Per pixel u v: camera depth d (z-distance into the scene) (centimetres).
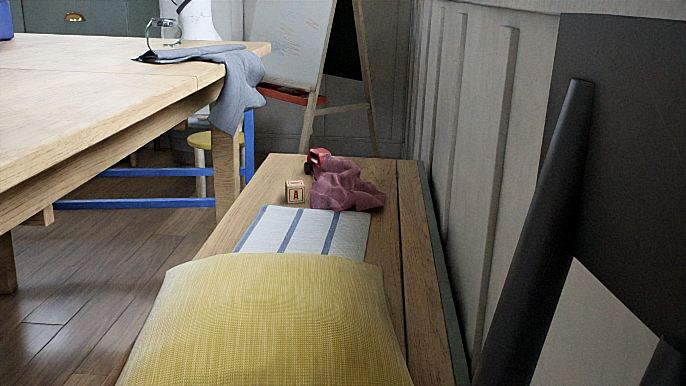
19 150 53.2
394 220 119.8
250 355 59.7
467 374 72.1
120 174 233.6
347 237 109.4
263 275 71.5
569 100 22.8
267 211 120.2
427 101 182.2
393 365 61.7
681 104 17.0
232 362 59.2
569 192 23.0
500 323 25.2
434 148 151.1
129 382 58.7
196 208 253.5
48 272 193.9
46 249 210.5
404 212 124.4
